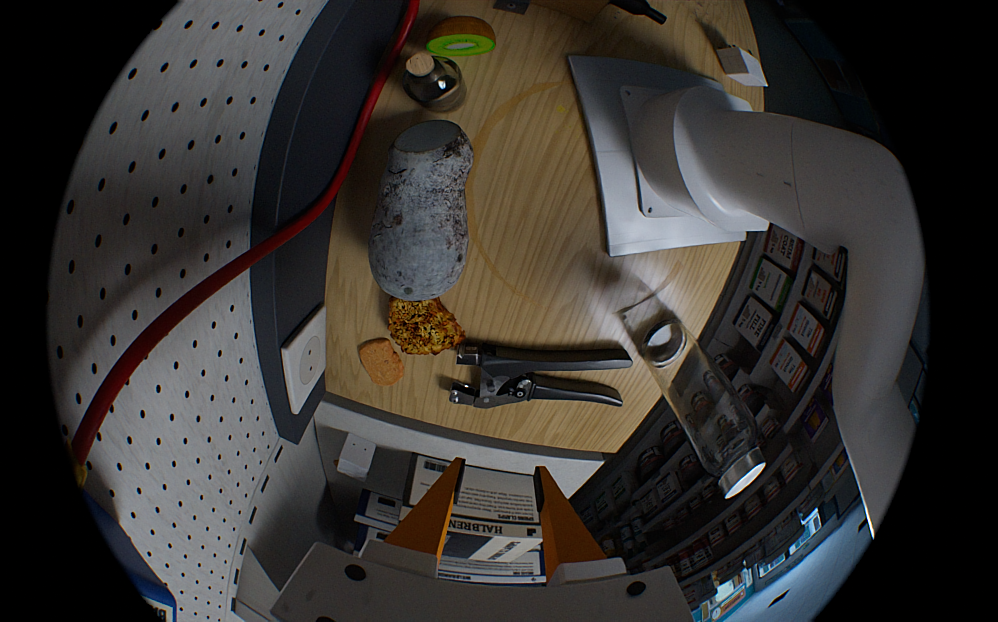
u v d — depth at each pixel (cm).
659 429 151.3
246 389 19.6
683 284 28.3
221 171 10.1
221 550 9.2
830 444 35.8
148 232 5.2
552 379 33.5
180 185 6.7
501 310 30.1
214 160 8.9
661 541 114.5
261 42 5.6
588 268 27.9
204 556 5.9
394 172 18.0
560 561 7.8
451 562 39.9
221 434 15.0
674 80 16.8
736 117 9.3
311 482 39.4
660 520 112.6
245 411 19.4
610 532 152.9
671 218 24.2
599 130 20.9
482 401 33.3
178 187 6.6
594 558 7.8
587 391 32.7
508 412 36.7
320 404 37.3
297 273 21.5
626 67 17.1
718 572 52.9
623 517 142.9
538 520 36.0
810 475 35.6
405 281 20.6
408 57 18.1
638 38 15.3
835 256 41.6
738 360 127.6
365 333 31.6
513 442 42.4
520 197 25.0
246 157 12.0
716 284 28.1
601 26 15.3
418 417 37.4
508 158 23.3
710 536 75.0
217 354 14.8
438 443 39.9
